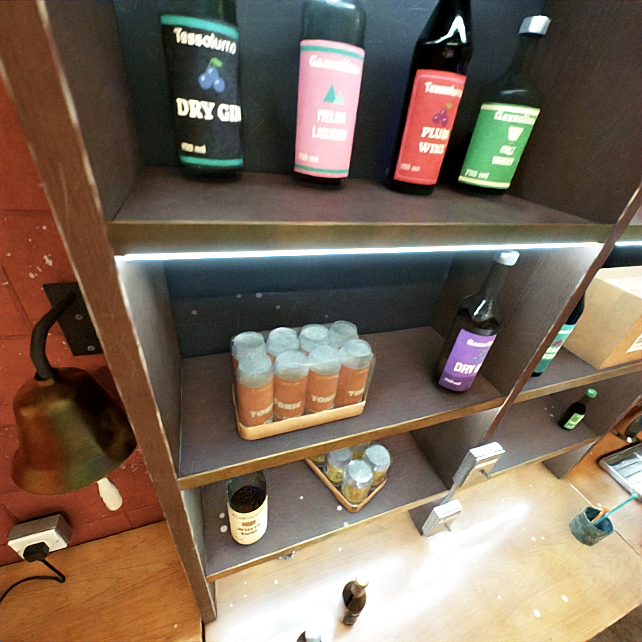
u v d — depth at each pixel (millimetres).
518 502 1109
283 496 774
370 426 538
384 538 966
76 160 204
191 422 505
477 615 837
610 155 435
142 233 242
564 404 1150
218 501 748
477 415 711
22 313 499
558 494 1152
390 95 492
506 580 910
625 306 688
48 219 443
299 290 636
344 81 360
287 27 405
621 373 778
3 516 721
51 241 459
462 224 345
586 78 452
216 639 745
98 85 251
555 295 523
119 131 306
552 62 491
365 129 507
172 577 831
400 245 332
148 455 377
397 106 504
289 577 859
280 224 275
